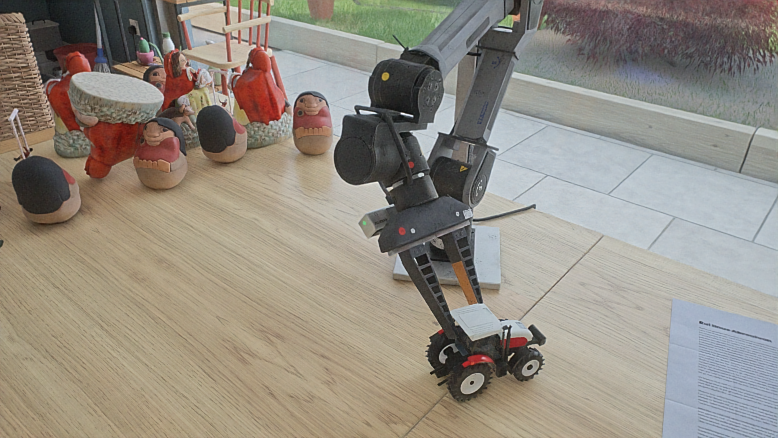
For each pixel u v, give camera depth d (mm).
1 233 984
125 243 963
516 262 931
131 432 644
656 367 739
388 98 673
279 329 790
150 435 641
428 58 676
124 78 1114
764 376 726
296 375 719
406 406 680
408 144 689
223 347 759
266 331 786
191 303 834
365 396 692
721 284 889
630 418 669
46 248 947
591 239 992
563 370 732
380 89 673
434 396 693
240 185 1142
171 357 742
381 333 786
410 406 680
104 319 802
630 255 953
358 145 636
